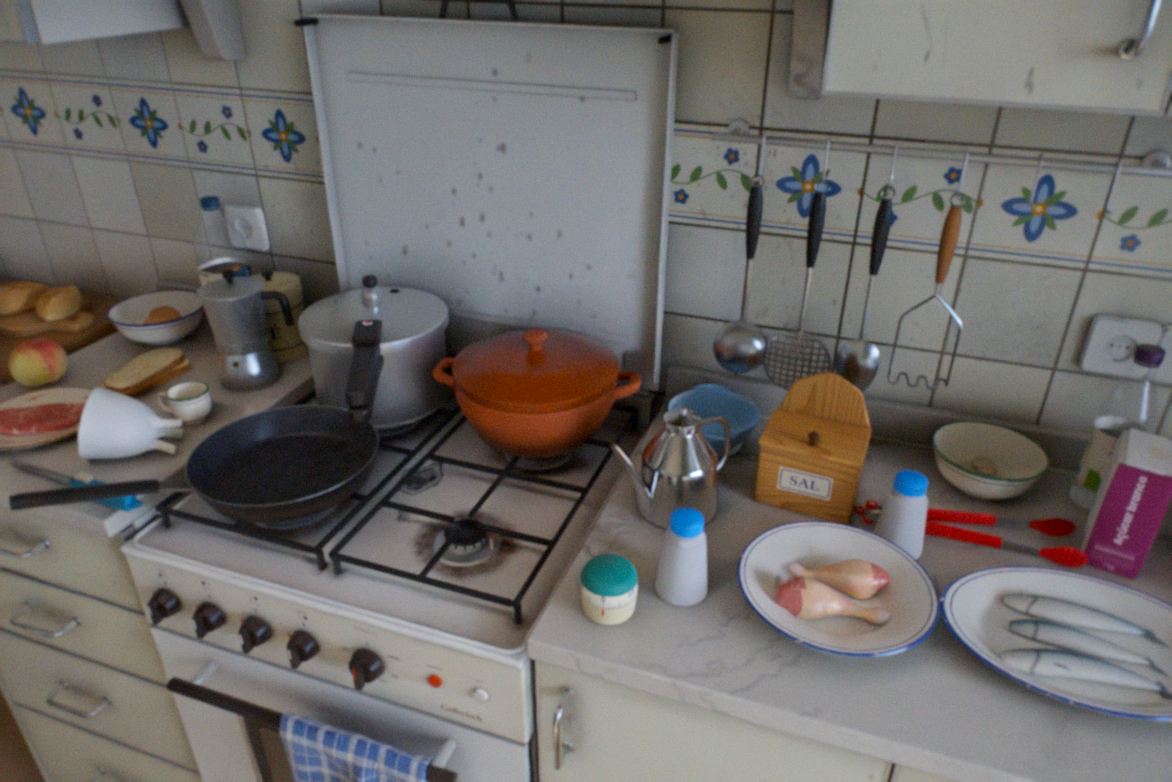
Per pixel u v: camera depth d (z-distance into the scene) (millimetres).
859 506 1111
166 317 1561
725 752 922
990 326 1181
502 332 1430
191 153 1526
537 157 1265
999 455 1210
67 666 1369
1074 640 892
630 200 1245
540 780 1064
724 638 923
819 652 906
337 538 1136
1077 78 730
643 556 1044
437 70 1258
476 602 1029
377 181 1381
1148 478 961
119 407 1191
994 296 1160
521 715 992
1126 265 1086
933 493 1168
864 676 877
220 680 1193
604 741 985
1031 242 1112
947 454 1214
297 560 1095
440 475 1270
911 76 773
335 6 1297
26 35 1106
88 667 1345
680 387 1375
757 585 957
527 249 1341
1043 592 977
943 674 881
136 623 1230
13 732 1867
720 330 1238
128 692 1338
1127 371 1134
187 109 1483
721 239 1257
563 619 947
